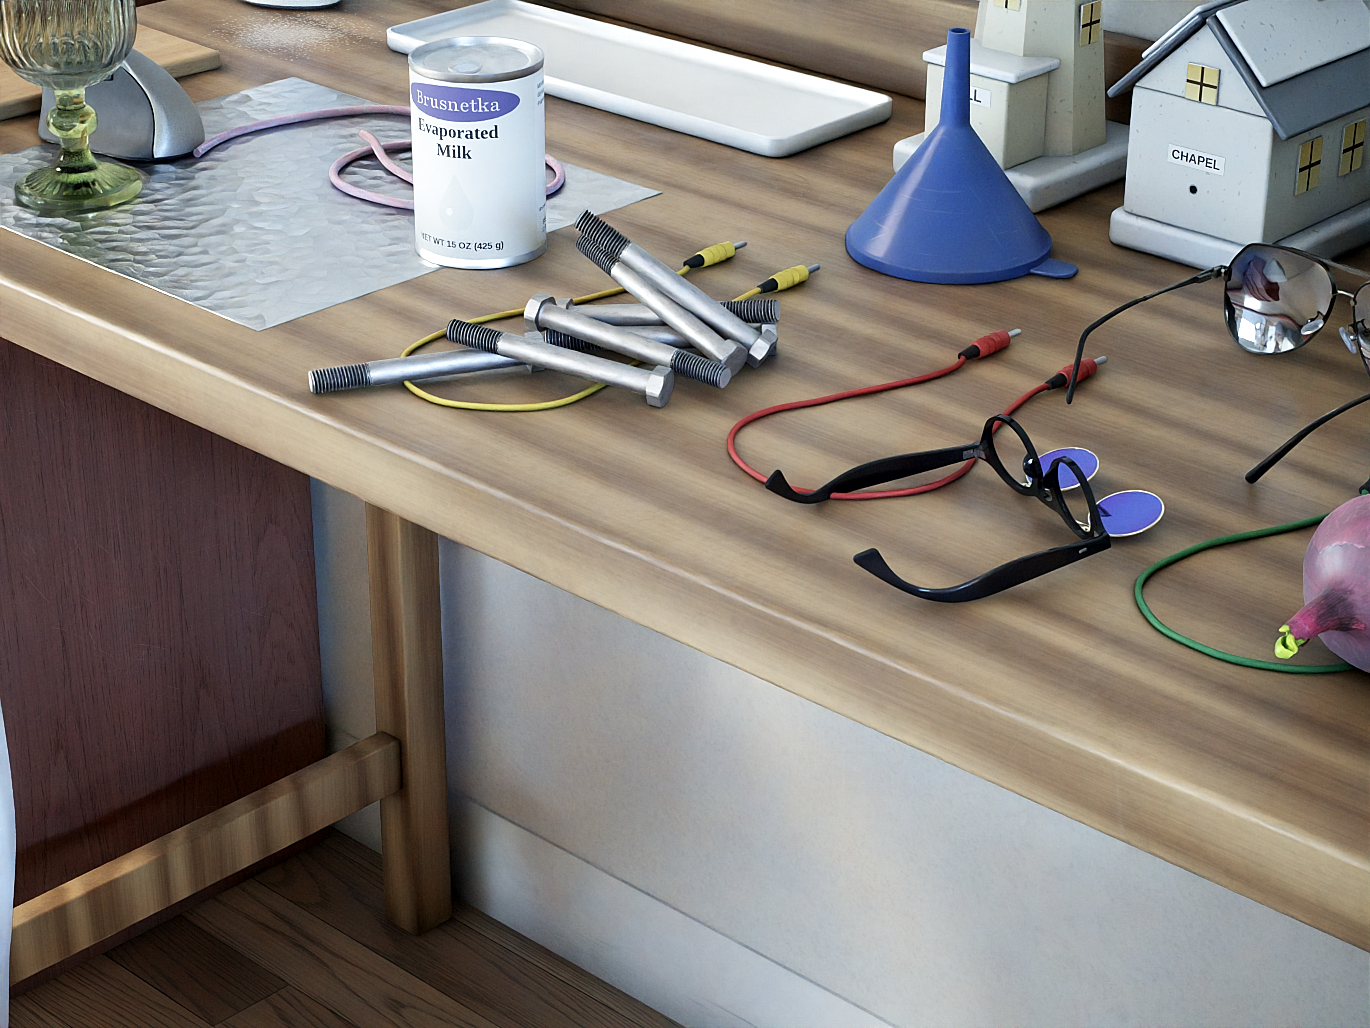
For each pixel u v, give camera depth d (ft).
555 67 6.035
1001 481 4.133
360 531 7.946
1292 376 4.509
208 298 4.795
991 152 5.226
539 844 7.805
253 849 7.396
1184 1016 6.309
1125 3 5.537
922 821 6.705
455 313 4.740
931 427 4.313
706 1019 7.510
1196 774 3.367
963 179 4.903
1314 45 4.842
